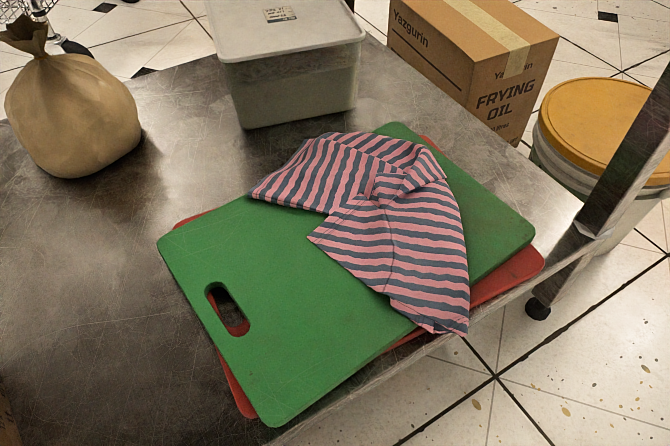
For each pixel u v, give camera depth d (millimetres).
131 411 473
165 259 558
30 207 647
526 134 1113
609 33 1411
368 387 504
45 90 603
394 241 552
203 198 658
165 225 627
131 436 458
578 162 717
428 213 570
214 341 493
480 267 552
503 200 656
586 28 1429
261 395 456
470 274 545
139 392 486
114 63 1304
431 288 522
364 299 524
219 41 672
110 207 647
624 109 785
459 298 513
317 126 758
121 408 475
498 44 845
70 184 675
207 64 872
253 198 621
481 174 689
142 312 545
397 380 737
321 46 665
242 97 700
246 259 558
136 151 720
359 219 590
